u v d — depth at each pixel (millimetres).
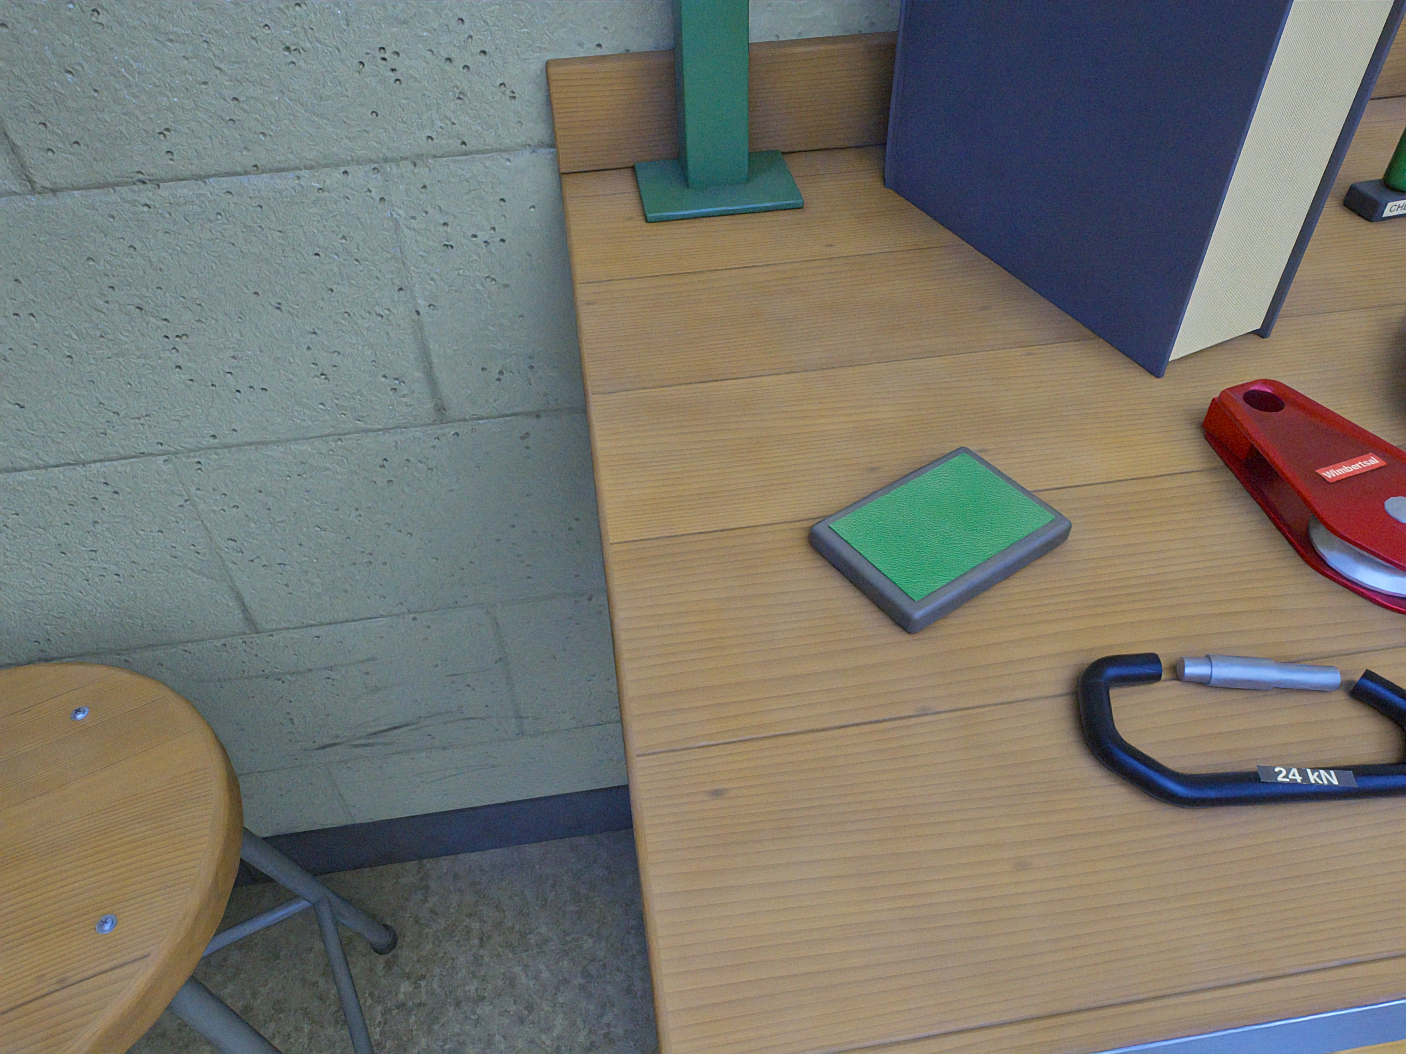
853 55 664
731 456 478
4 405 772
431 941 1218
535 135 692
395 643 1016
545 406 846
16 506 837
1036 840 335
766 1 656
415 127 677
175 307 738
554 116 663
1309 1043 314
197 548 896
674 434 490
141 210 687
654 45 664
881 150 705
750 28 665
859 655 392
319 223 711
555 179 715
